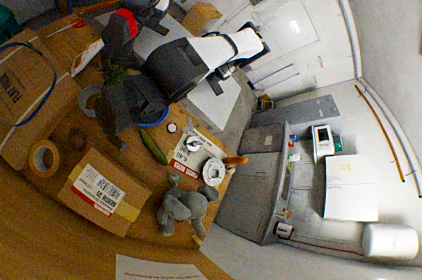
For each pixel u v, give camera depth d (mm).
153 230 353
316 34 1231
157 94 152
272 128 1804
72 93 197
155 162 417
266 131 1868
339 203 725
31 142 105
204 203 323
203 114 572
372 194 475
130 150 361
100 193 203
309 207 1139
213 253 481
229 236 966
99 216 185
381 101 761
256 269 374
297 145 1876
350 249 442
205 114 568
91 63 262
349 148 1075
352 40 821
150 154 409
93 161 206
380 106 733
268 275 317
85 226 181
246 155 1929
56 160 161
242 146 2079
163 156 403
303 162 1610
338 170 919
